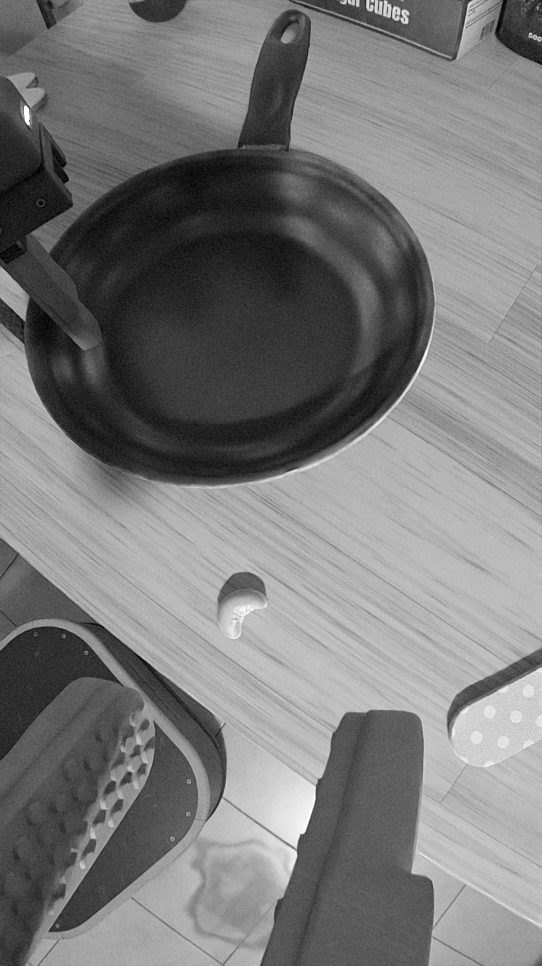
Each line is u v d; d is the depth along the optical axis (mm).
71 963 950
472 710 229
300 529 264
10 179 173
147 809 817
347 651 247
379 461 271
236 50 373
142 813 816
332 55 365
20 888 57
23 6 729
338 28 377
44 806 64
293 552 261
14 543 271
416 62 358
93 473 278
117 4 412
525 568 251
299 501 268
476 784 226
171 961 947
